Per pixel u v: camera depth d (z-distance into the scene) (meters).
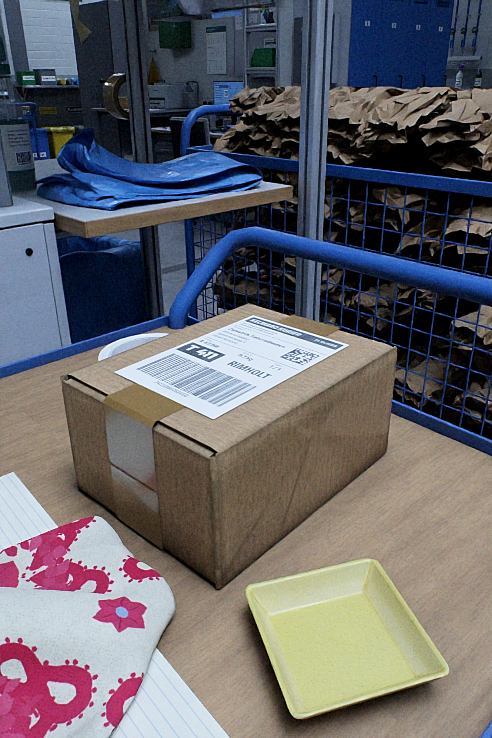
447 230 1.280
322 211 1.197
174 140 5.143
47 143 8.511
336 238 1.572
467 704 0.310
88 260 1.626
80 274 1.616
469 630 0.351
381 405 0.479
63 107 8.873
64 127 8.831
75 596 0.335
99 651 0.313
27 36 8.240
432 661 0.315
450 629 0.352
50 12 8.346
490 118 1.196
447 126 1.209
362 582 0.373
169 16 6.210
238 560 0.385
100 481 0.440
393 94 1.430
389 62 4.206
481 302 0.565
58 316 1.017
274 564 0.400
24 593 0.328
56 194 1.039
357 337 0.485
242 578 0.389
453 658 0.334
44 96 8.640
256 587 0.357
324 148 1.144
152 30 6.671
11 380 0.649
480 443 0.517
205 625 0.356
